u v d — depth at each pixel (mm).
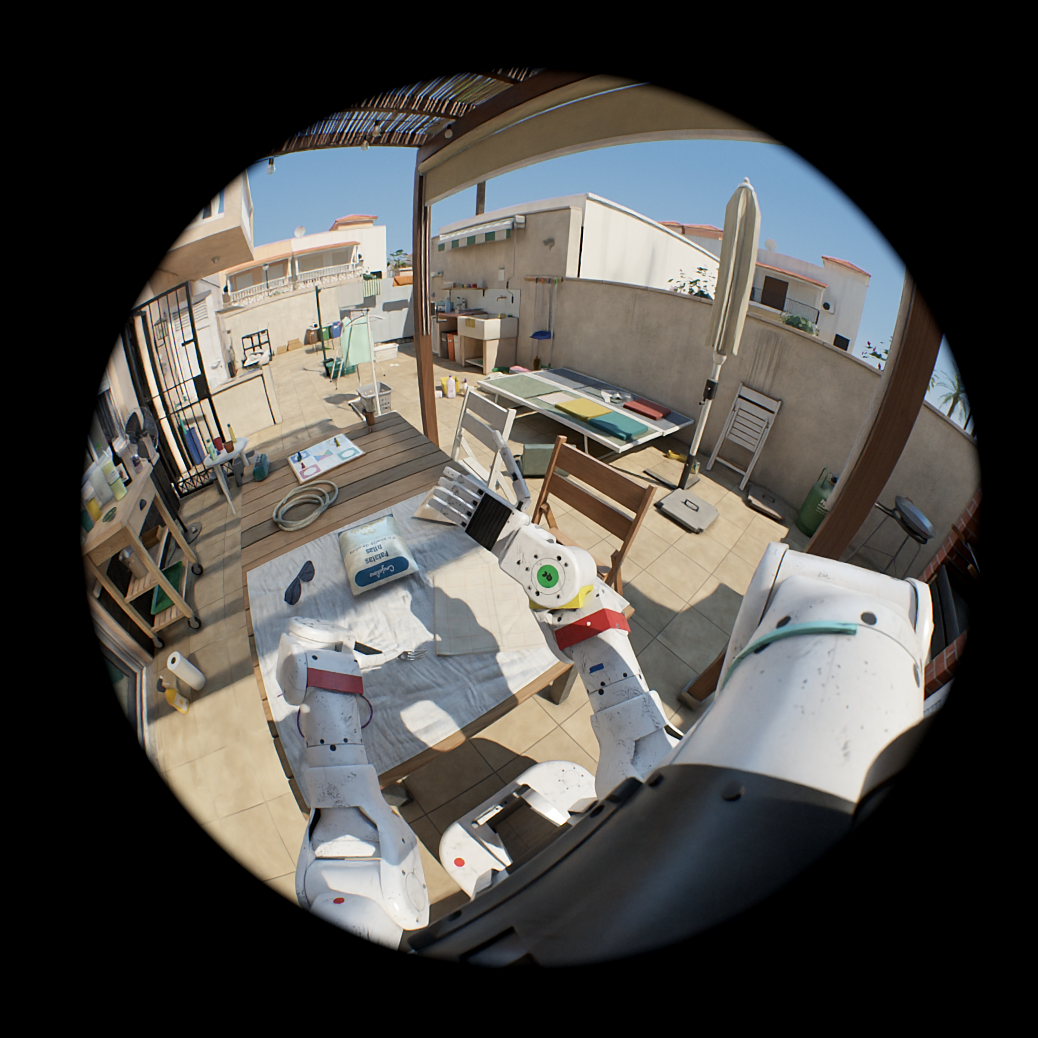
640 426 2688
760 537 2182
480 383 3484
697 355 2742
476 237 3928
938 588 788
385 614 748
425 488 1153
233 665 1157
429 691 613
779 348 2075
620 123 469
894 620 70
